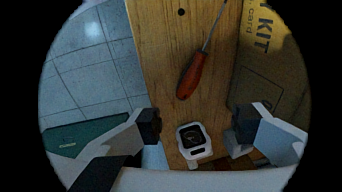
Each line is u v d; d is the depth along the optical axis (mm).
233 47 169
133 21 129
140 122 63
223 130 281
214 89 206
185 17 136
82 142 926
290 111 104
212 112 238
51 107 1013
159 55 157
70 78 915
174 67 170
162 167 841
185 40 152
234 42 165
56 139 970
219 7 135
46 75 839
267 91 130
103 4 686
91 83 982
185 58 166
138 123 64
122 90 1079
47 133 1044
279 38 100
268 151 52
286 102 107
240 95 181
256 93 148
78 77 927
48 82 878
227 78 198
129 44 876
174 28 141
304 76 83
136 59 950
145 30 137
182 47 157
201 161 350
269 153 52
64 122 1141
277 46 105
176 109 216
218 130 277
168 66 168
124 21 780
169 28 140
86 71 917
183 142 207
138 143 68
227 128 279
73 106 1064
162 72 171
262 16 111
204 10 135
